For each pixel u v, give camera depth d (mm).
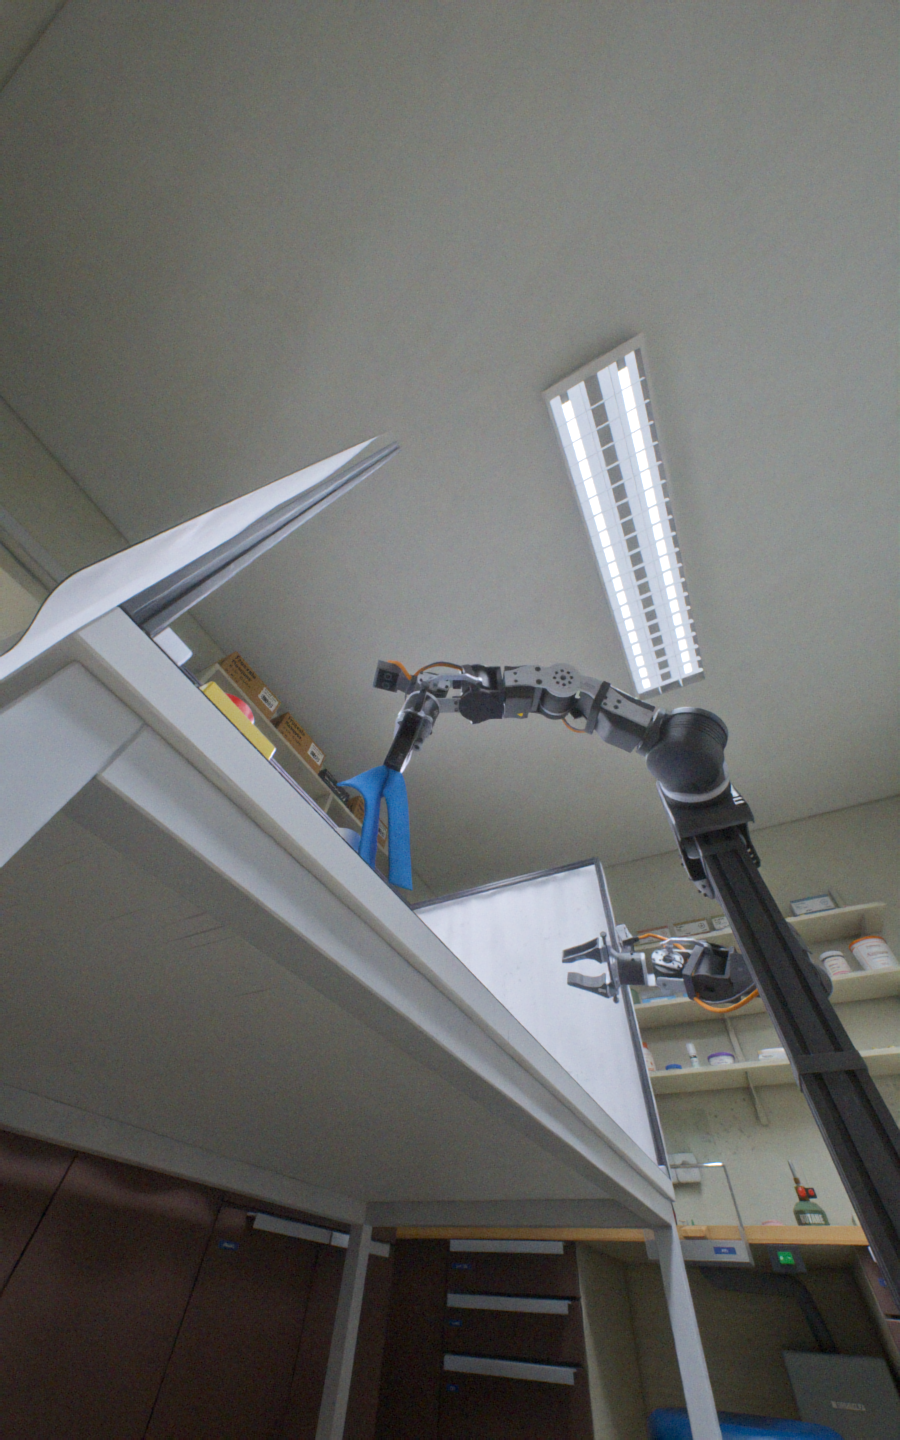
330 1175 999
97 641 219
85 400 1544
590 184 1198
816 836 2467
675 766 686
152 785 231
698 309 1332
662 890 2645
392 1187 1051
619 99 1113
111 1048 561
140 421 1573
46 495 1579
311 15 1063
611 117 1130
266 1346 1009
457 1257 1456
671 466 1574
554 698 735
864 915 1950
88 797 219
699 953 824
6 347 1468
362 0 1048
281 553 1823
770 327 1347
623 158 1169
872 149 1140
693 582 1810
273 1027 492
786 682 2059
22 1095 693
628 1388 1374
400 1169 921
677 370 1418
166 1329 865
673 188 1195
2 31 1051
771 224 1224
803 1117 1746
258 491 442
